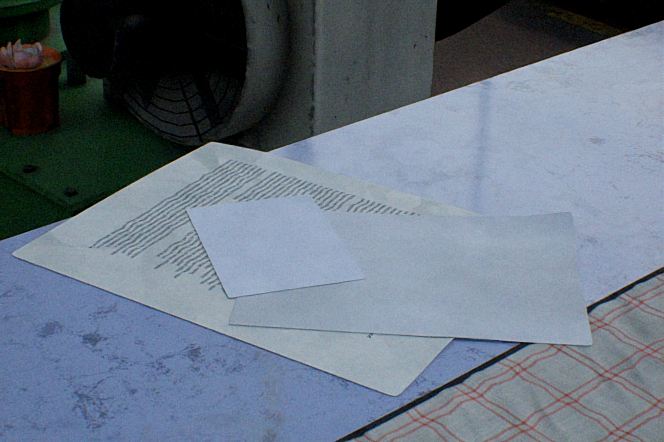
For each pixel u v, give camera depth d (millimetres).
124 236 858
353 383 721
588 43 3704
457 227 879
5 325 763
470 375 729
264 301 791
